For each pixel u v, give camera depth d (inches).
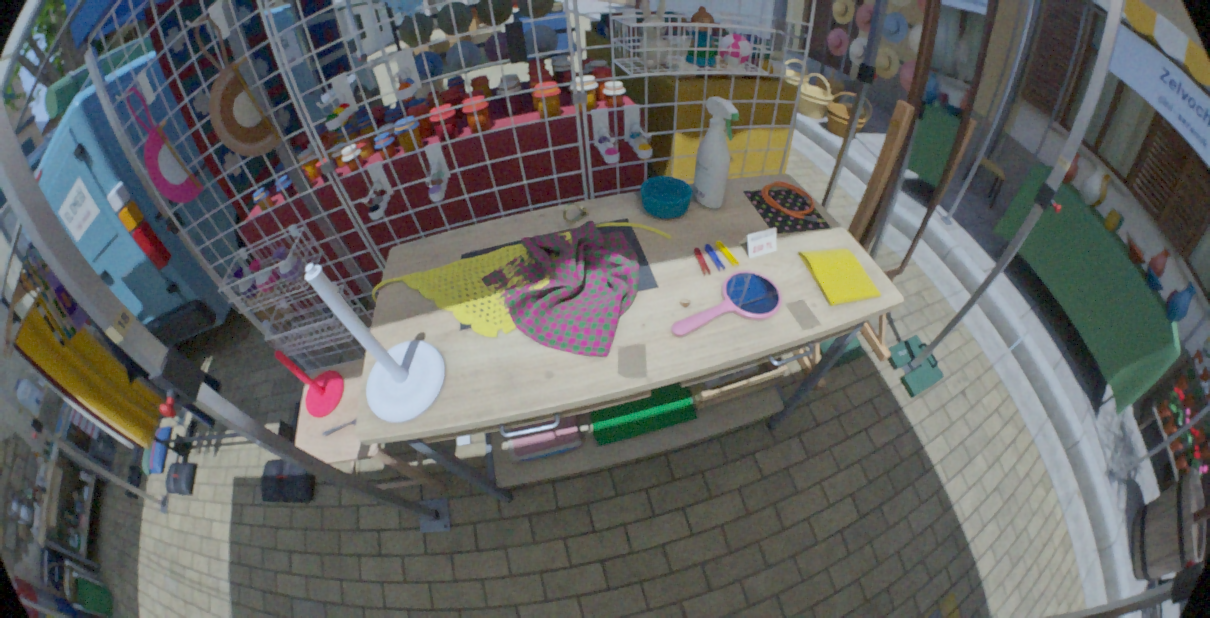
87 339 15.95
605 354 22.35
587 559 37.92
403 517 40.89
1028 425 36.94
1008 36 49.14
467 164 47.39
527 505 42.64
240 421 15.45
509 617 32.94
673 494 42.75
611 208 32.43
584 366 22.20
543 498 43.25
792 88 59.12
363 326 17.36
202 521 33.37
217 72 31.87
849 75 146.05
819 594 31.31
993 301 52.66
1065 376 36.04
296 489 39.29
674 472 44.65
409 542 38.59
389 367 19.91
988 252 62.03
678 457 45.94
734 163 71.07
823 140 100.56
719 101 24.75
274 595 29.06
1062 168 16.15
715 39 55.40
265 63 45.74
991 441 37.90
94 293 5.14
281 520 37.75
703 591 34.21
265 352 60.27
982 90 73.06
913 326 55.71
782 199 32.62
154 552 23.78
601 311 23.66
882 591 29.27
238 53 15.11
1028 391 41.29
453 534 39.81
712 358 21.99
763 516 39.46
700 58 23.50
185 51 22.00
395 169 44.40
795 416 47.91
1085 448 24.73
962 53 18.96
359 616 30.43
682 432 41.39
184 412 48.27
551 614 33.35
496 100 56.76
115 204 22.20
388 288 27.75
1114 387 22.21
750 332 23.02
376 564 35.95
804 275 26.03
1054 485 27.15
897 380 49.17
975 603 22.06
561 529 40.54
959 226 68.87
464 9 92.46
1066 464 28.14
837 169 55.11
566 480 44.83
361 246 51.20
